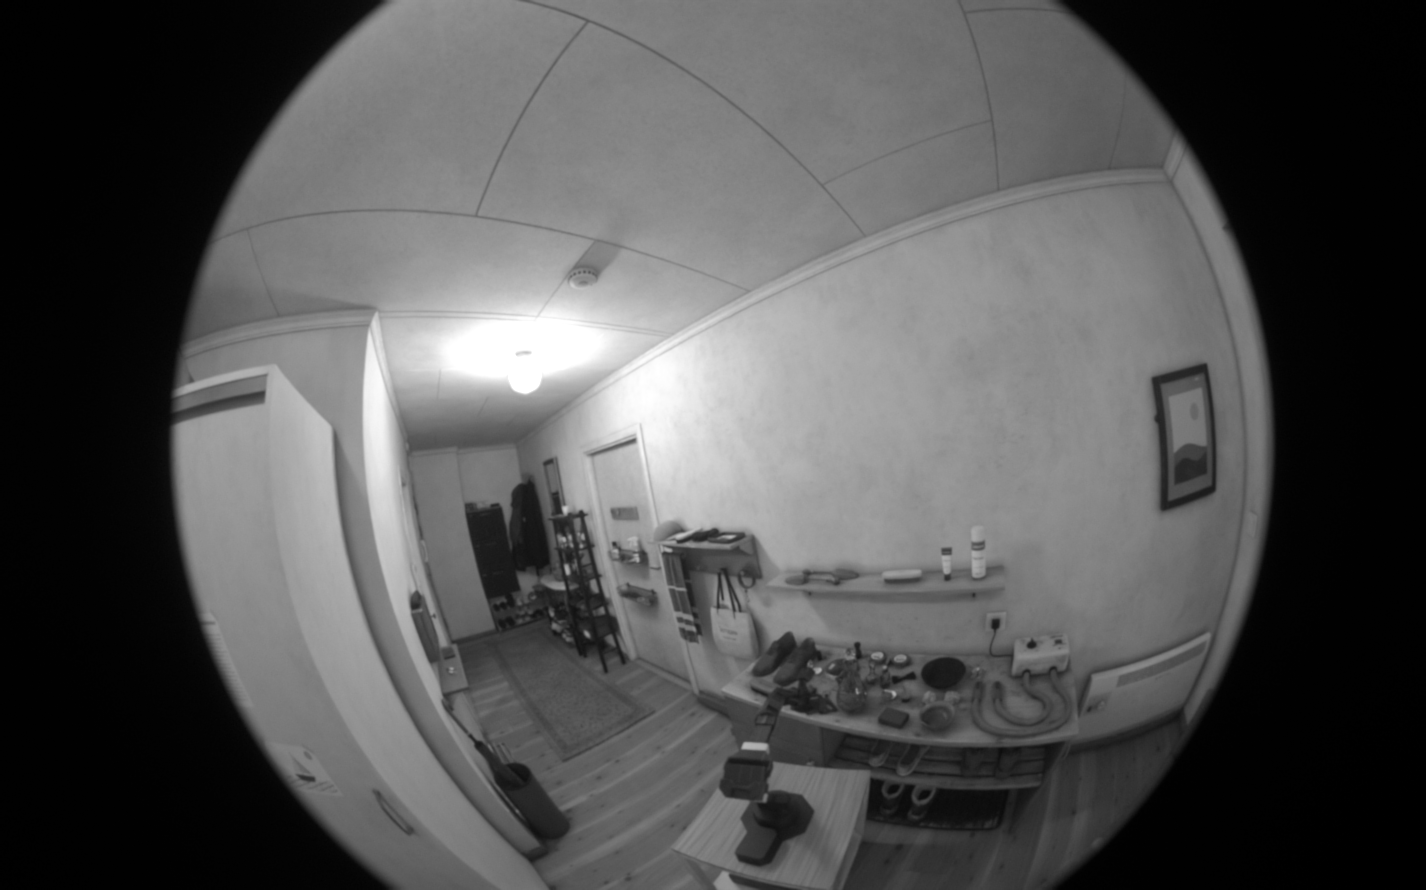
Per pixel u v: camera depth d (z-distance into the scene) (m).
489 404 2.294
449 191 0.493
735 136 0.609
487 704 1.868
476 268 0.830
